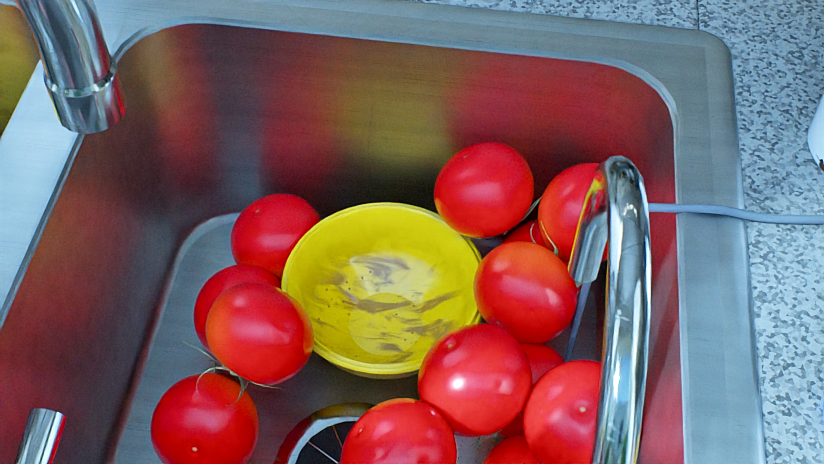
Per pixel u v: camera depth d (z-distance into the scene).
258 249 0.762
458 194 0.718
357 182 0.809
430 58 0.709
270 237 0.760
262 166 0.809
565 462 0.609
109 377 0.712
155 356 0.769
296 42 0.714
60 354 0.634
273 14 0.712
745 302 0.574
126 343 0.738
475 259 0.753
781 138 0.654
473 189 0.713
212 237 0.837
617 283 0.258
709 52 0.697
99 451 0.705
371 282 0.799
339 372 0.764
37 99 0.659
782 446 0.526
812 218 0.608
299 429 0.734
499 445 0.668
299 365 0.677
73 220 0.638
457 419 0.619
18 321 0.579
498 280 0.683
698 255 0.595
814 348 0.561
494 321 0.700
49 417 0.436
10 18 0.727
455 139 0.763
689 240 0.601
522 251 0.689
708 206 0.609
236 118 0.774
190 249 0.829
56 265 0.620
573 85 0.711
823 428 0.532
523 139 0.754
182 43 0.720
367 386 0.757
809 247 0.603
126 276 0.729
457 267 0.776
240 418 0.677
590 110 0.725
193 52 0.728
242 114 0.770
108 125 0.385
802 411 0.538
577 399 0.608
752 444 0.522
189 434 0.666
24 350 0.588
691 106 0.667
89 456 0.689
